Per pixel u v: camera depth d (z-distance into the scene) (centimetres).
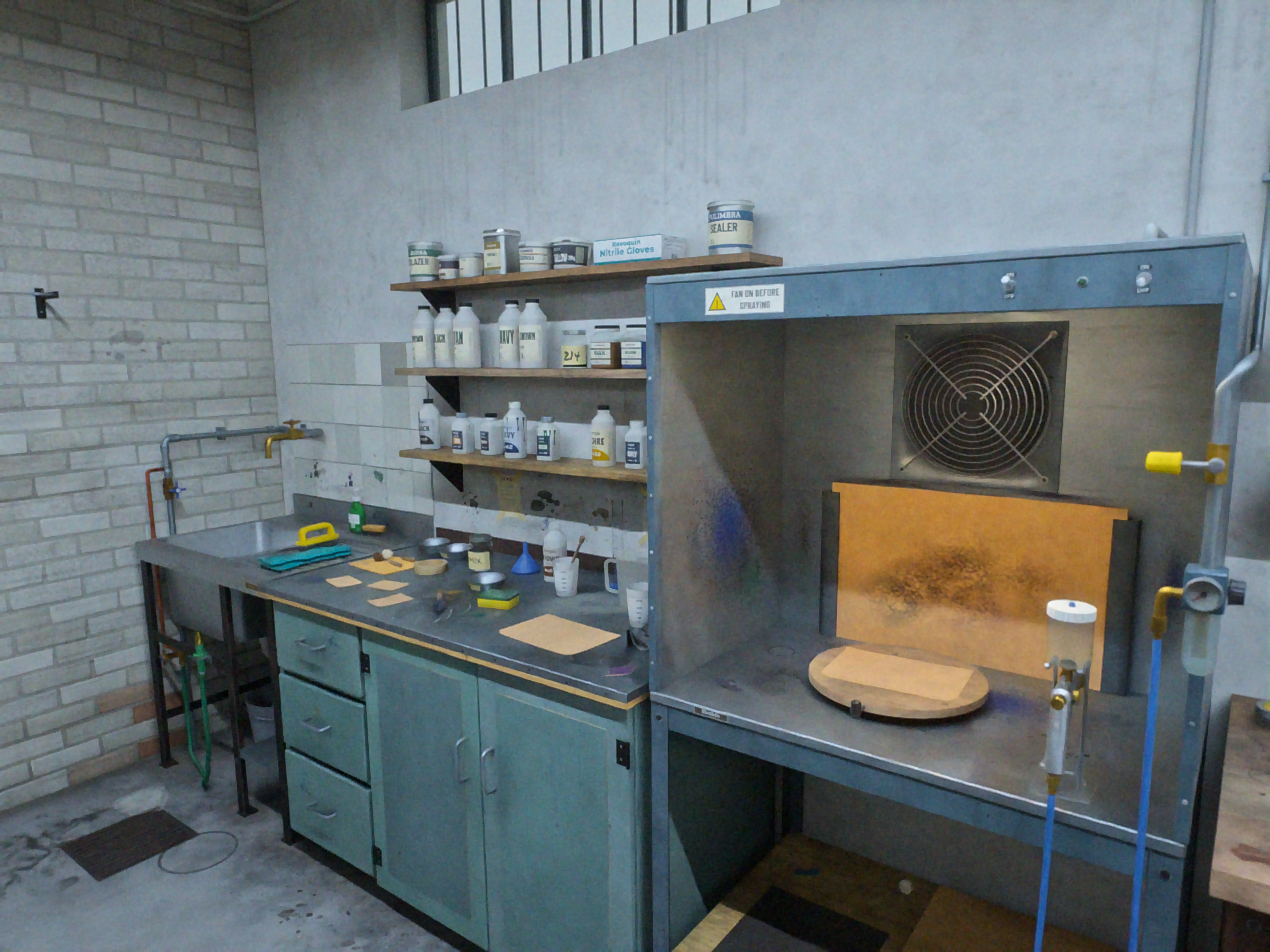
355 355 312.5
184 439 315.5
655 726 165.5
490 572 241.8
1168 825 116.7
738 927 184.6
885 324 181.0
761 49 201.6
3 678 280.8
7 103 269.1
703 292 146.3
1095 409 158.9
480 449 278.1
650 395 155.6
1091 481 160.8
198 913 231.4
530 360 243.8
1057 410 162.5
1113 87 159.8
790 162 200.8
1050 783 118.5
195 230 318.6
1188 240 103.4
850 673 162.2
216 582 268.3
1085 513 159.6
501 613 214.5
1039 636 167.5
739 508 184.7
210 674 337.5
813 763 145.1
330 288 317.9
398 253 291.6
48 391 284.5
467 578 236.5
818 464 194.6
